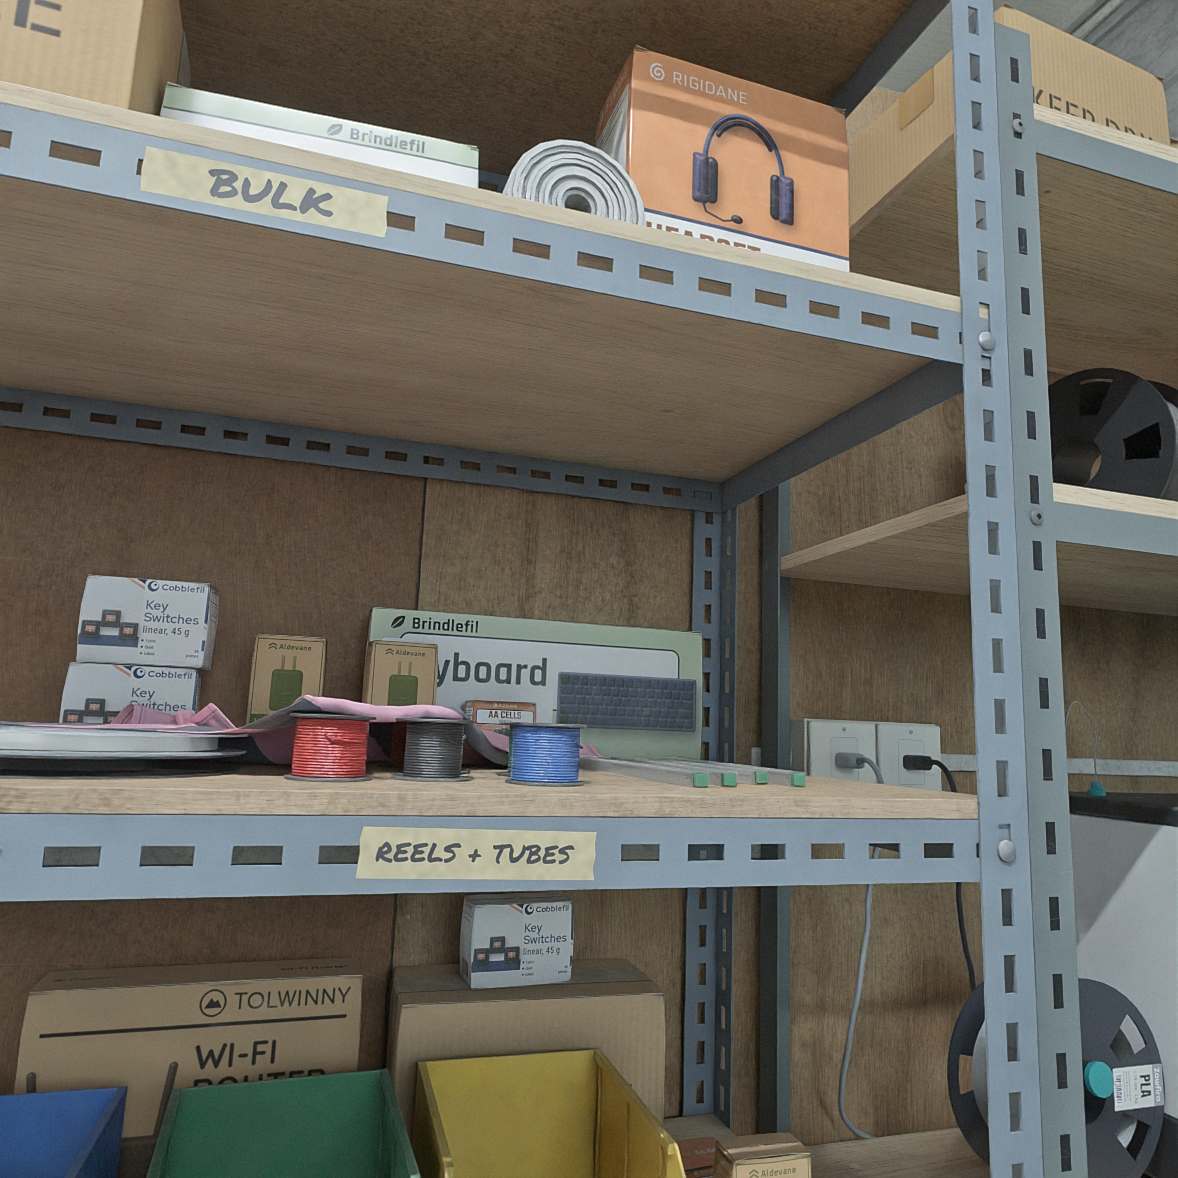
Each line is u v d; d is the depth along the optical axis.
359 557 0.858
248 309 0.605
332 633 0.840
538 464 0.914
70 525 0.783
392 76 0.810
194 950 0.765
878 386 0.696
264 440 0.831
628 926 0.888
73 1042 0.636
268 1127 0.610
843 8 0.716
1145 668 1.156
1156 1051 0.814
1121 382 0.862
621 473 0.942
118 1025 0.647
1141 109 0.859
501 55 0.780
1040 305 0.660
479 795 0.430
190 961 0.763
